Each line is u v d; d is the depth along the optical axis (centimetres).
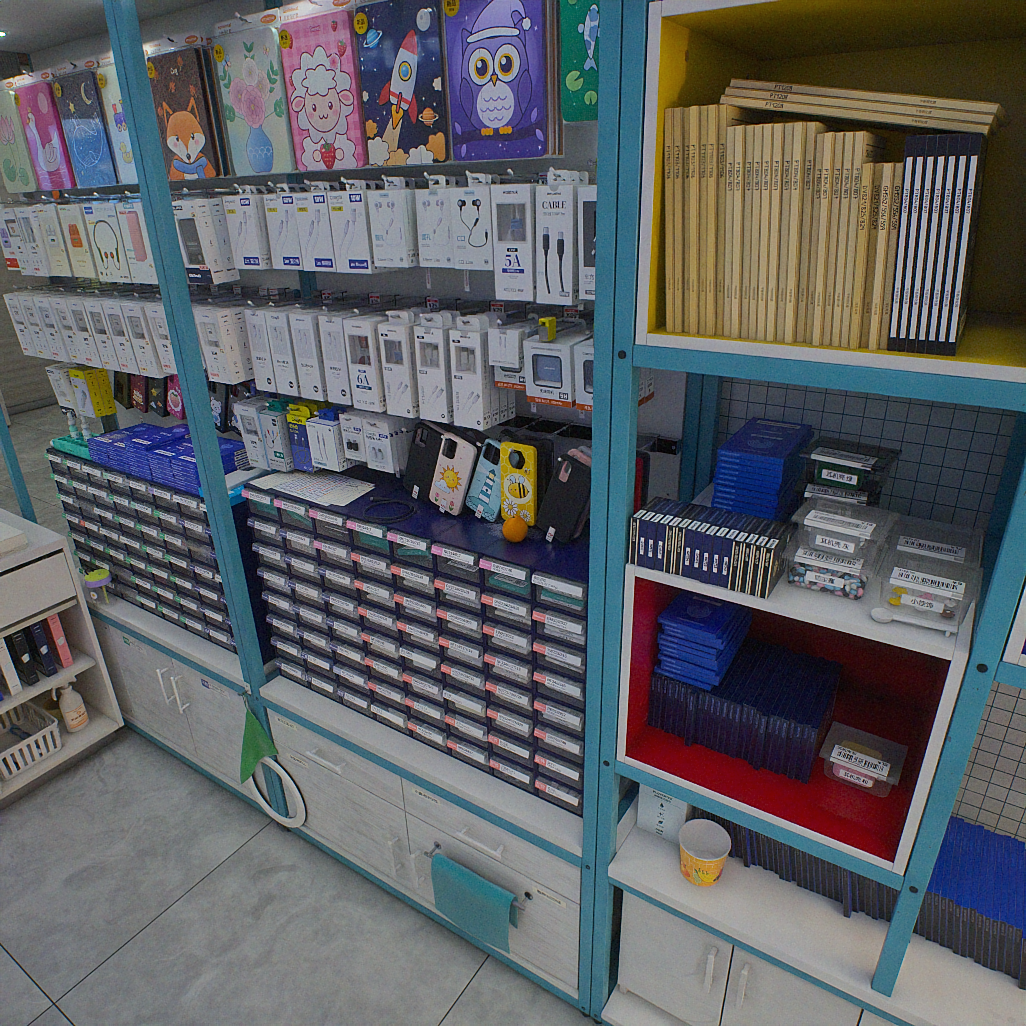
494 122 117.1
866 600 100.2
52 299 203.6
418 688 164.7
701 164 87.1
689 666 124.6
